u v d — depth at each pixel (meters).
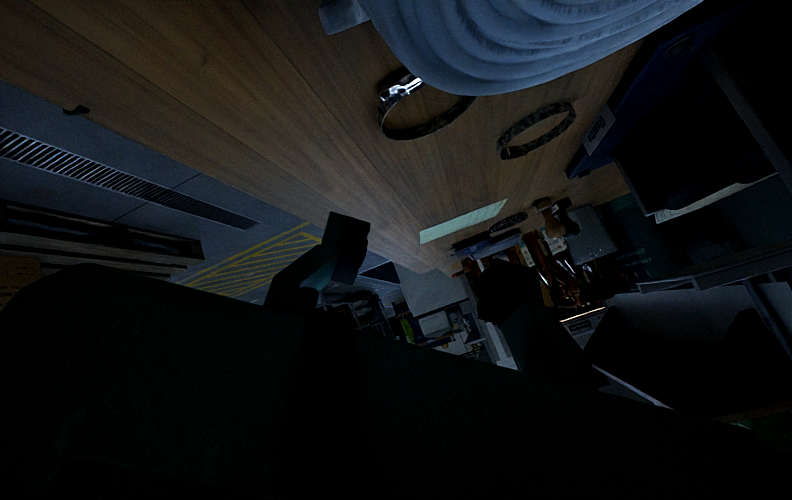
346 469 0.070
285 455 0.075
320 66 0.185
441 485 0.079
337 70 0.191
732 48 0.259
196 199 2.029
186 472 0.070
